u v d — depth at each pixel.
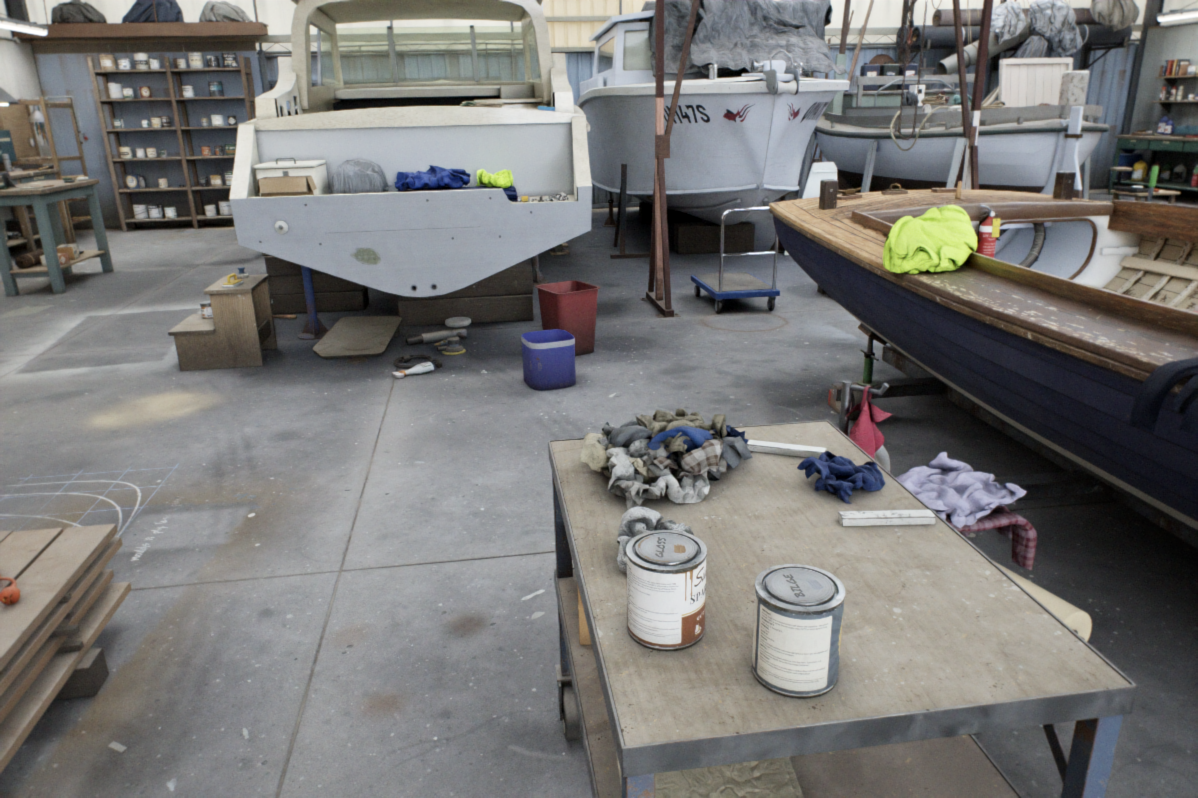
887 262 2.812
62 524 3.166
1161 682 2.172
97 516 3.223
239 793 1.886
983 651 1.100
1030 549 1.829
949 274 2.661
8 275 7.300
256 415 4.275
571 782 1.894
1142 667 2.230
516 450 3.755
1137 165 12.582
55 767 1.974
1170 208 3.832
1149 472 1.877
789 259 8.232
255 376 4.919
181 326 5.074
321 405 4.399
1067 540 2.880
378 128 5.065
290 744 2.036
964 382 2.628
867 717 0.984
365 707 2.150
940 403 4.213
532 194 5.318
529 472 3.524
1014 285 2.438
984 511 1.752
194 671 2.306
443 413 4.240
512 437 3.906
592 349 5.216
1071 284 2.228
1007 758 1.933
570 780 1.900
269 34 11.535
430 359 5.118
